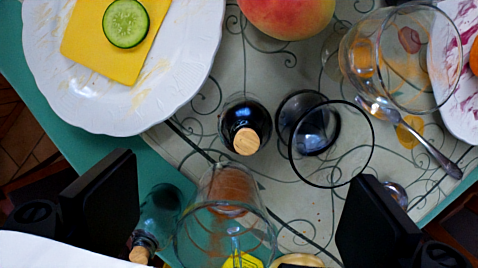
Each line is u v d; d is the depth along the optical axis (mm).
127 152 90
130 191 90
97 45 225
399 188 274
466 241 649
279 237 292
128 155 89
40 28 212
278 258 298
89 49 225
